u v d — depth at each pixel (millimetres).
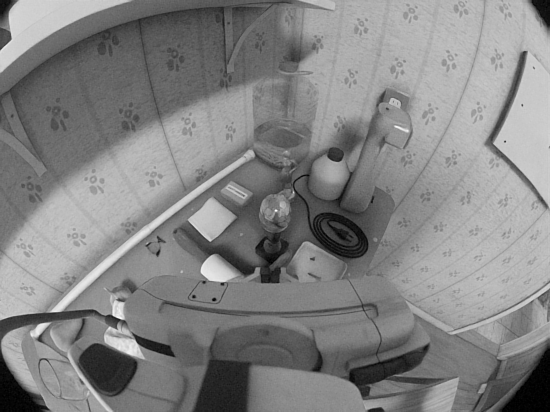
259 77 541
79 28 81
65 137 212
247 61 470
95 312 89
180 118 416
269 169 585
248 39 425
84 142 252
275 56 536
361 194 436
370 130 347
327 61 528
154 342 76
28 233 176
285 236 439
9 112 82
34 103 128
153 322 77
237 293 129
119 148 326
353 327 86
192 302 113
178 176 502
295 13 473
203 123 480
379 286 123
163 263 375
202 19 302
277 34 483
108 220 368
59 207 243
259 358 81
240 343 83
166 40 279
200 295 123
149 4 122
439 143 429
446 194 482
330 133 690
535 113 121
